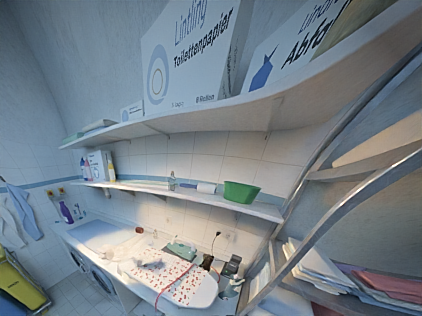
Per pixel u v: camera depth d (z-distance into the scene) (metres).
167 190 0.655
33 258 1.416
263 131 0.439
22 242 1.226
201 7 0.285
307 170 0.432
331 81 0.245
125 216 1.383
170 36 0.322
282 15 0.340
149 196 1.037
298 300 0.492
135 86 0.591
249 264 0.867
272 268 0.473
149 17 0.462
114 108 0.726
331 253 0.522
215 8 0.277
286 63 0.278
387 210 0.390
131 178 1.029
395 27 0.204
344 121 0.350
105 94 0.701
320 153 0.392
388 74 0.316
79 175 1.448
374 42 0.210
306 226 0.539
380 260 0.451
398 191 0.369
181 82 0.352
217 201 0.510
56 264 1.726
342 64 0.224
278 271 0.405
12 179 0.965
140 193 1.073
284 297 0.508
